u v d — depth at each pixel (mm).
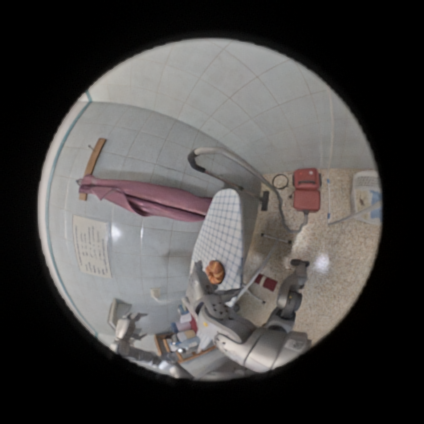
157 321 496
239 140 666
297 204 617
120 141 341
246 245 1083
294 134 386
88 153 226
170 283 597
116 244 393
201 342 261
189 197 500
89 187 227
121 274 393
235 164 863
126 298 380
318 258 457
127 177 413
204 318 82
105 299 266
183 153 585
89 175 221
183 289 662
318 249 482
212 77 188
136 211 417
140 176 457
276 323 151
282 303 209
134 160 420
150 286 506
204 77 189
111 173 352
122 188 316
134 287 435
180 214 509
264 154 744
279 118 331
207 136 668
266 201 1034
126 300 376
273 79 118
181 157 582
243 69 118
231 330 57
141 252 485
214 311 92
